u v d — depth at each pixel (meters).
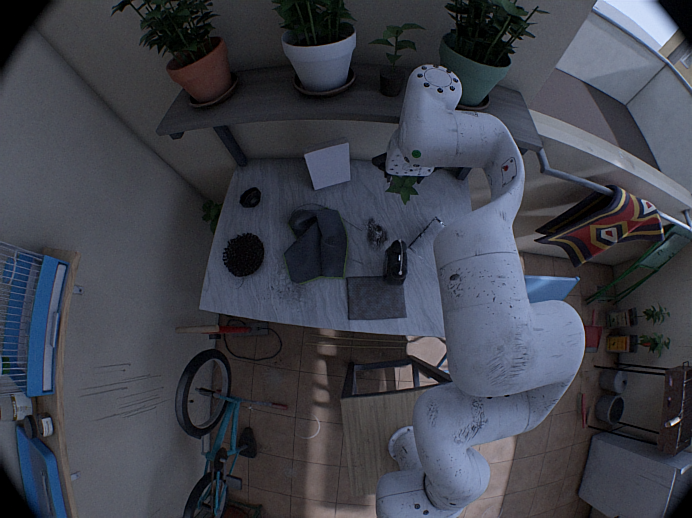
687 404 0.515
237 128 0.667
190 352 1.110
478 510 1.032
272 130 0.683
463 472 0.185
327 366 1.330
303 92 0.386
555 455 1.092
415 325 0.665
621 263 1.333
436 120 0.230
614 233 0.687
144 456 0.660
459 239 0.195
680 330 0.724
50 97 0.263
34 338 0.235
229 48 0.389
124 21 0.241
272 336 1.377
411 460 0.444
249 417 1.249
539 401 0.196
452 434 0.202
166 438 0.829
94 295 0.548
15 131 0.202
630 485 0.586
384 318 0.669
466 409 0.214
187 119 0.412
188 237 1.068
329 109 0.396
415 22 0.329
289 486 1.129
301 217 0.697
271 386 1.301
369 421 0.607
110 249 0.611
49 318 0.279
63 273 0.319
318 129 0.676
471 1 0.207
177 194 0.941
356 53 0.419
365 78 0.422
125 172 0.625
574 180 0.533
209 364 1.291
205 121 0.406
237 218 0.762
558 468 1.058
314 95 0.387
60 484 0.196
